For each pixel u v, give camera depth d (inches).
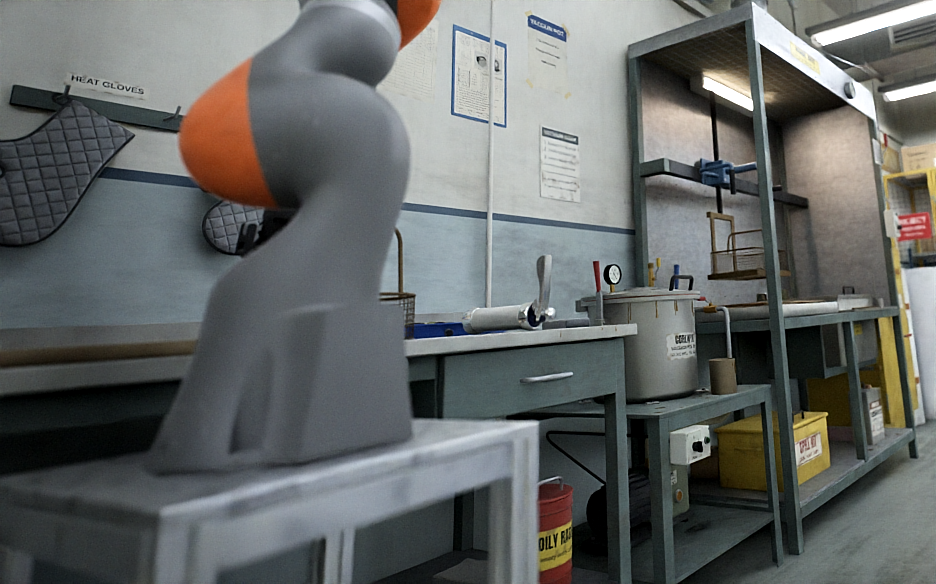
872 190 150.10
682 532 79.84
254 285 27.05
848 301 128.45
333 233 28.68
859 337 130.05
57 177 49.68
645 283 107.14
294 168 28.98
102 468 26.63
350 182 29.44
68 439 49.32
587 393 59.62
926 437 155.10
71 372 30.60
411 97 79.56
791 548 86.57
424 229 77.99
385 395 27.48
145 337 52.96
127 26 56.95
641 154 112.57
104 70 55.07
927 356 180.29
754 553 87.79
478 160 86.60
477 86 88.54
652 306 80.25
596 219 104.38
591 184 104.86
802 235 157.61
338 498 22.89
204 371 25.99
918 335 183.05
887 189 240.81
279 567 59.36
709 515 85.92
